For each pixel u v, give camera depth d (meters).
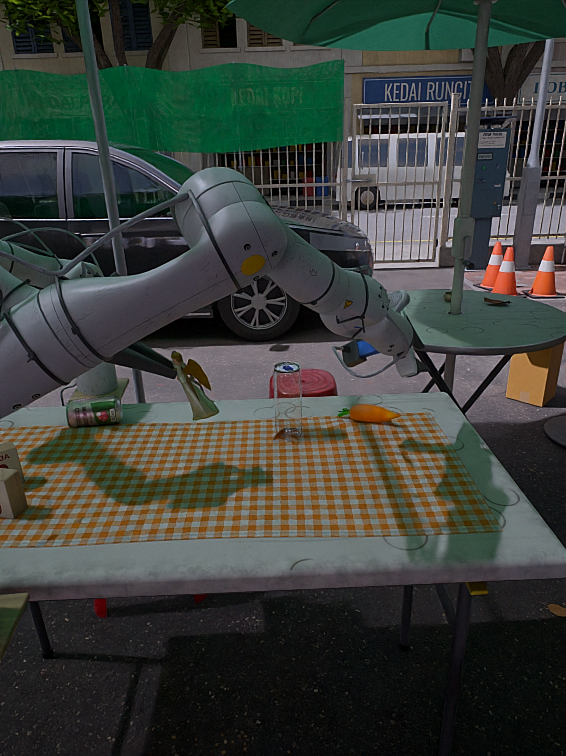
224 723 1.303
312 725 1.293
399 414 1.211
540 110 5.744
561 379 3.223
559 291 5.272
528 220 6.161
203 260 0.492
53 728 1.304
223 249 0.491
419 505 0.893
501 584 1.700
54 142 3.723
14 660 1.487
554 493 2.146
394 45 2.266
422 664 1.440
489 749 1.229
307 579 0.767
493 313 1.964
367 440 1.103
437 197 6.312
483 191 5.946
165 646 1.516
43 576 0.764
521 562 0.770
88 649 1.514
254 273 0.530
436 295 2.242
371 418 1.148
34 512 0.904
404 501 0.905
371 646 1.497
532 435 2.592
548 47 5.522
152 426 1.190
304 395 2.044
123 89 5.808
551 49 5.523
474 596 1.657
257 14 1.743
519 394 2.939
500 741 1.245
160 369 0.894
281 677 1.415
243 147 6.054
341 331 0.814
